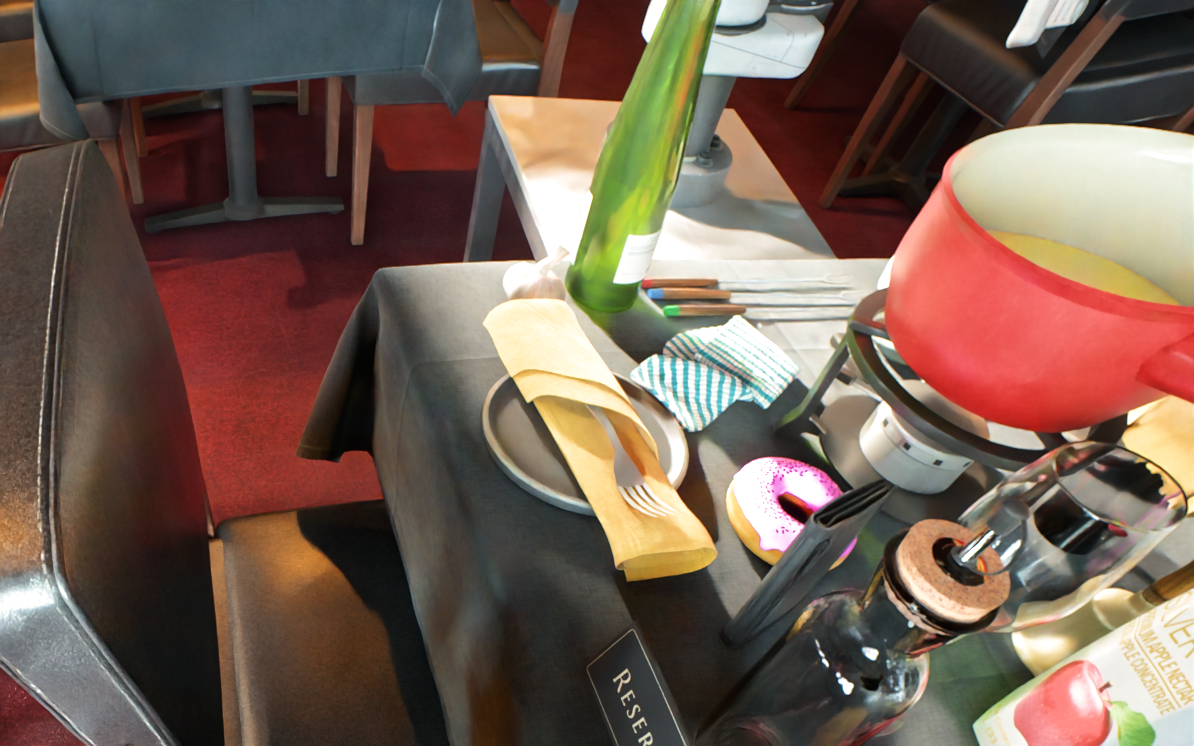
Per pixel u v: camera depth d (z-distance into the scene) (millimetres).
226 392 1694
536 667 507
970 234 387
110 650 375
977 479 555
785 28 720
